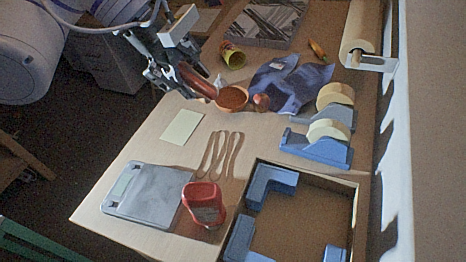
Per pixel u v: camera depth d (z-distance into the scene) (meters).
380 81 0.918
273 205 0.661
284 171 0.652
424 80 0.466
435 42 0.531
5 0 0.347
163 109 0.950
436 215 0.317
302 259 0.573
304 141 0.750
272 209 0.654
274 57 1.072
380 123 0.768
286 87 0.873
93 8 0.405
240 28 1.177
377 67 0.756
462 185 0.337
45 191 1.862
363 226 0.606
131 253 1.508
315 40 1.115
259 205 0.655
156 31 0.439
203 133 0.851
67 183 1.884
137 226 0.673
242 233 0.566
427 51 0.516
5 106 2.581
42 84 0.337
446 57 0.498
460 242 0.295
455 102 0.425
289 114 0.859
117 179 0.742
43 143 2.179
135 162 0.774
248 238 0.562
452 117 0.407
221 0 1.742
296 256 0.578
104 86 2.443
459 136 0.384
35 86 0.335
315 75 0.904
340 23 1.177
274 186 0.683
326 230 0.606
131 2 0.405
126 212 0.667
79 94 2.560
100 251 1.537
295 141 0.754
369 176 0.684
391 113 0.672
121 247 1.537
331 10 1.261
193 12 0.435
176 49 0.492
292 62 0.981
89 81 2.683
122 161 0.817
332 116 0.758
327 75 0.891
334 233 0.600
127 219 0.670
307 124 0.813
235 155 0.779
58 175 1.941
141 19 0.425
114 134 2.146
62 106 2.470
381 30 1.173
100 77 2.352
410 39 0.547
